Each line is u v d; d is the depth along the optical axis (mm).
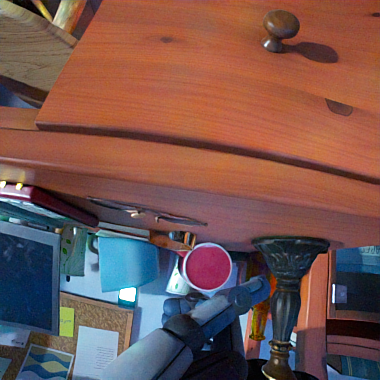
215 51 171
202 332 76
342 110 163
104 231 288
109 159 109
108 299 593
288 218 140
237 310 88
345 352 313
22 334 528
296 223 151
